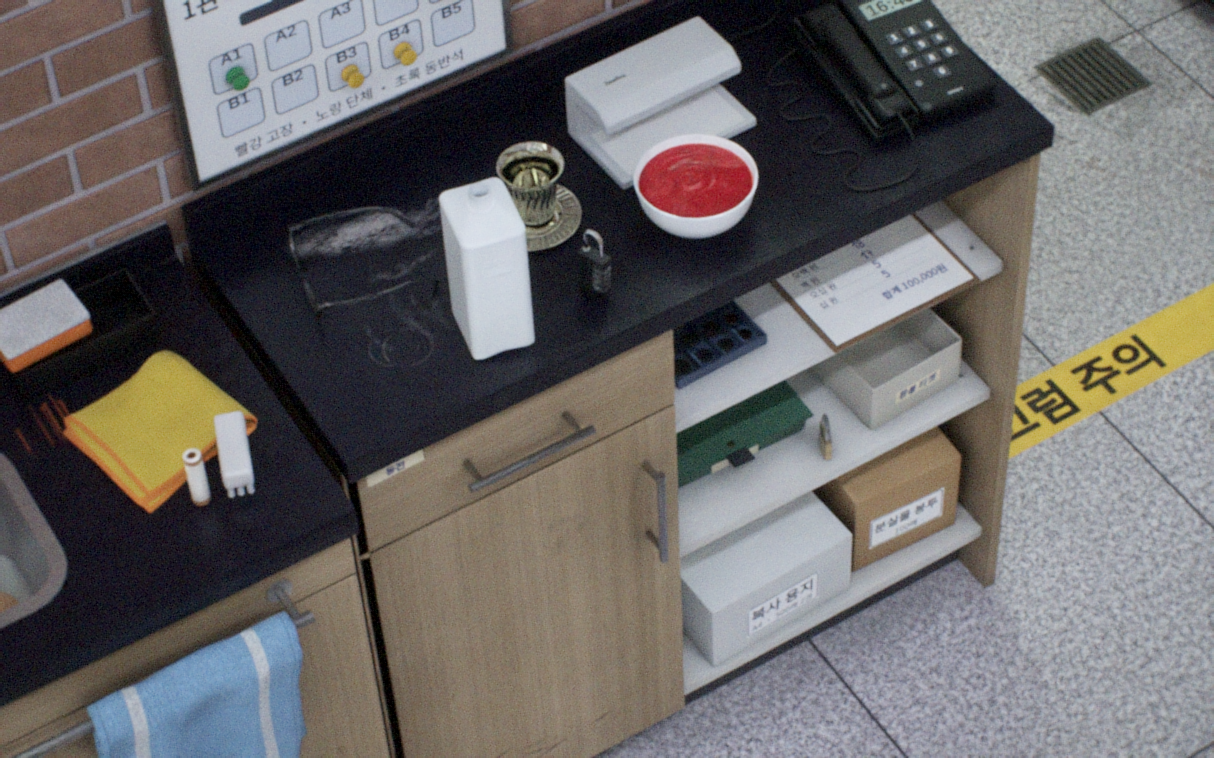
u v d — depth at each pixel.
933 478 3.633
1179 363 4.083
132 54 2.844
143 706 2.731
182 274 3.031
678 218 2.966
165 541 2.770
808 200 3.069
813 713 3.680
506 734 3.374
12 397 2.915
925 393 3.511
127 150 2.927
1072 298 4.185
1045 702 3.674
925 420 3.500
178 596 2.723
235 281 3.020
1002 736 3.640
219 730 2.836
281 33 2.921
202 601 2.749
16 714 2.734
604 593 3.289
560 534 3.159
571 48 3.177
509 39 3.116
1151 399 4.038
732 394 3.223
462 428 2.899
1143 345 4.111
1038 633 3.754
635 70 3.093
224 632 2.835
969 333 3.522
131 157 2.937
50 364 2.889
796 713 3.681
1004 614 3.779
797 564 3.554
